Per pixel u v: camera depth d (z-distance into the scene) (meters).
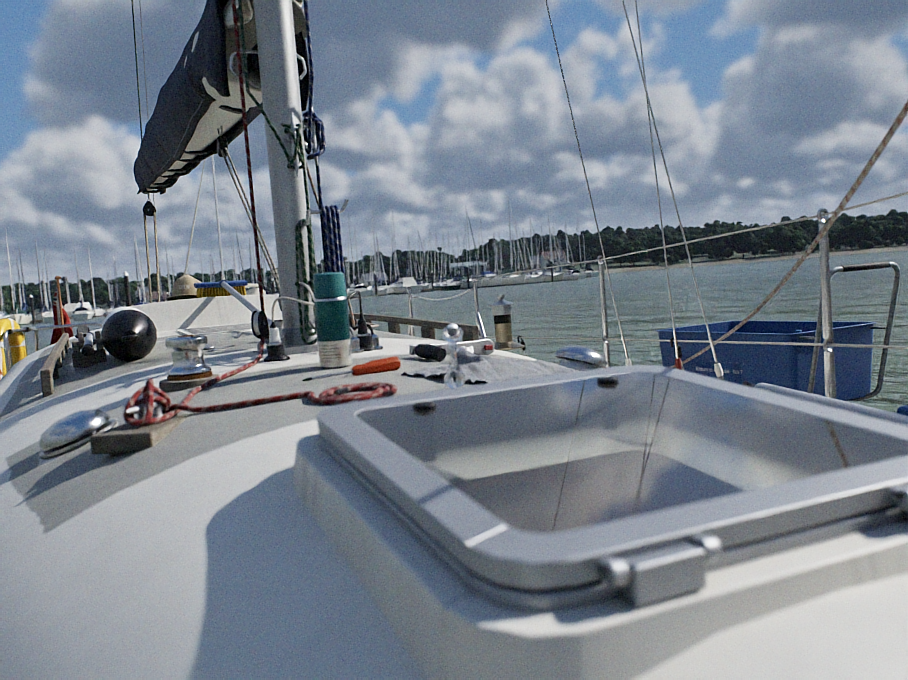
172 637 0.734
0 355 5.366
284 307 2.019
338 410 0.963
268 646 0.669
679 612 0.543
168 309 3.479
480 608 0.546
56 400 1.908
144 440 1.234
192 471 1.064
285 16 1.952
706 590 0.560
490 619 0.531
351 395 1.275
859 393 4.063
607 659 0.518
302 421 1.182
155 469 1.121
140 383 1.800
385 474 0.724
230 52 2.189
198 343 1.650
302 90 2.216
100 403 1.699
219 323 3.524
